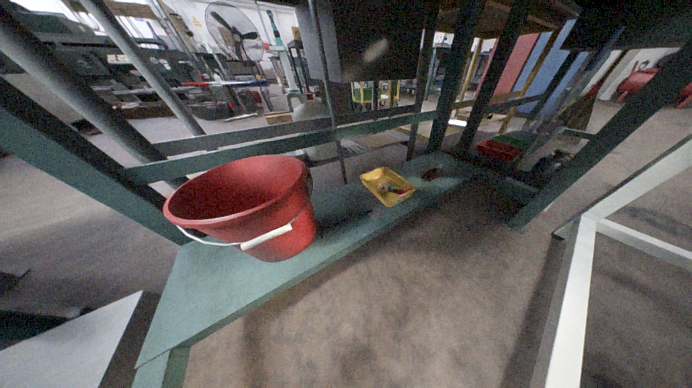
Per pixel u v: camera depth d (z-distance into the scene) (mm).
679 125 1736
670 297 441
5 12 239
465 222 659
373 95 1088
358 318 407
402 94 3896
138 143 372
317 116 640
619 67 2693
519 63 1849
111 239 600
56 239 601
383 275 492
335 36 494
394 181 607
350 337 379
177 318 283
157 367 239
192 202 281
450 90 647
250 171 373
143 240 596
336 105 1878
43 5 3809
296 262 363
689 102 2498
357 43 534
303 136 439
